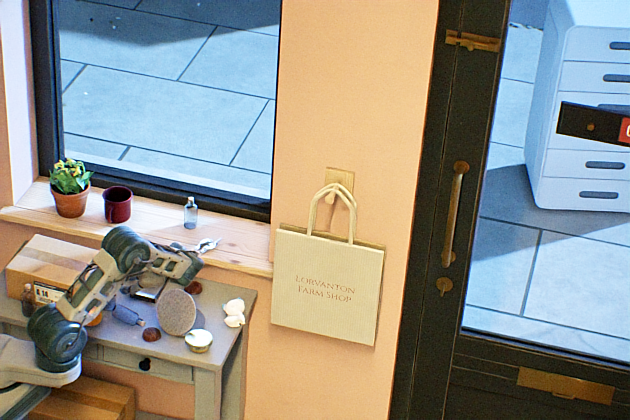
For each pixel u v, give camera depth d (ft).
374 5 11.891
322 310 13.495
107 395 14.548
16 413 11.732
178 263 11.874
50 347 11.324
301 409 14.631
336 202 13.093
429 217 13.034
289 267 13.315
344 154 12.782
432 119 12.460
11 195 14.078
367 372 14.122
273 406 14.712
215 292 13.821
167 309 13.253
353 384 14.257
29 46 13.727
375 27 12.001
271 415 14.789
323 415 14.596
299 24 12.177
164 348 13.104
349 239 12.961
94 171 13.871
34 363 11.644
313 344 14.107
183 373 13.297
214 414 13.416
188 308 13.148
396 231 13.094
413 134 12.478
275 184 13.163
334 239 13.148
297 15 12.134
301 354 14.220
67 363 11.531
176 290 13.219
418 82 12.181
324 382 14.345
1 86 13.374
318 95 12.515
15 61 13.479
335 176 12.866
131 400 14.634
